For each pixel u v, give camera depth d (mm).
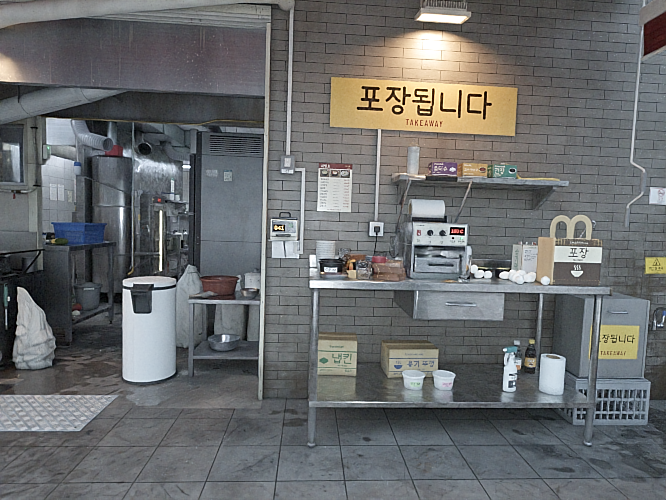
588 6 2740
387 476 1951
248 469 1968
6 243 3484
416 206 2511
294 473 1949
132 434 2248
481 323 2839
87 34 2589
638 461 2153
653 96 2812
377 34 2660
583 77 2770
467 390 2374
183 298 3746
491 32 2709
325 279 2133
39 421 2345
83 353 3534
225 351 3224
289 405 2669
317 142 2681
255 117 3620
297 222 2470
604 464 2114
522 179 2519
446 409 2690
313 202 2706
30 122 3440
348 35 2649
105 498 1732
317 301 2124
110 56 2607
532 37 2729
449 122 2724
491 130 2747
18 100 3015
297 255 2716
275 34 2618
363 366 2715
